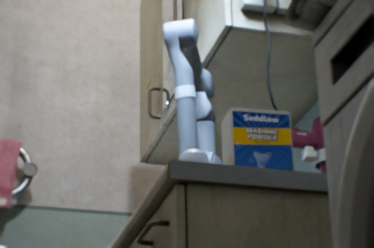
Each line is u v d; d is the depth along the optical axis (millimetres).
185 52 2474
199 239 1894
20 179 3676
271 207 1965
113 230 3692
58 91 3868
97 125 3853
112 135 3853
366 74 1247
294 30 2469
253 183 1961
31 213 3633
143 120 3210
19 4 3980
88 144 3809
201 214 1917
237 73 2650
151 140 3071
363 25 1280
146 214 2106
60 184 3711
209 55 2560
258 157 2037
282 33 2461
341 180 1197
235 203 1947
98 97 3904
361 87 1269
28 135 3757
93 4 4074
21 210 3627
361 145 1162
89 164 3776
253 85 2715
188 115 2322
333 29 1363
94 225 3680
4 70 3842
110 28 4049
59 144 3777
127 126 3886
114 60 3993
